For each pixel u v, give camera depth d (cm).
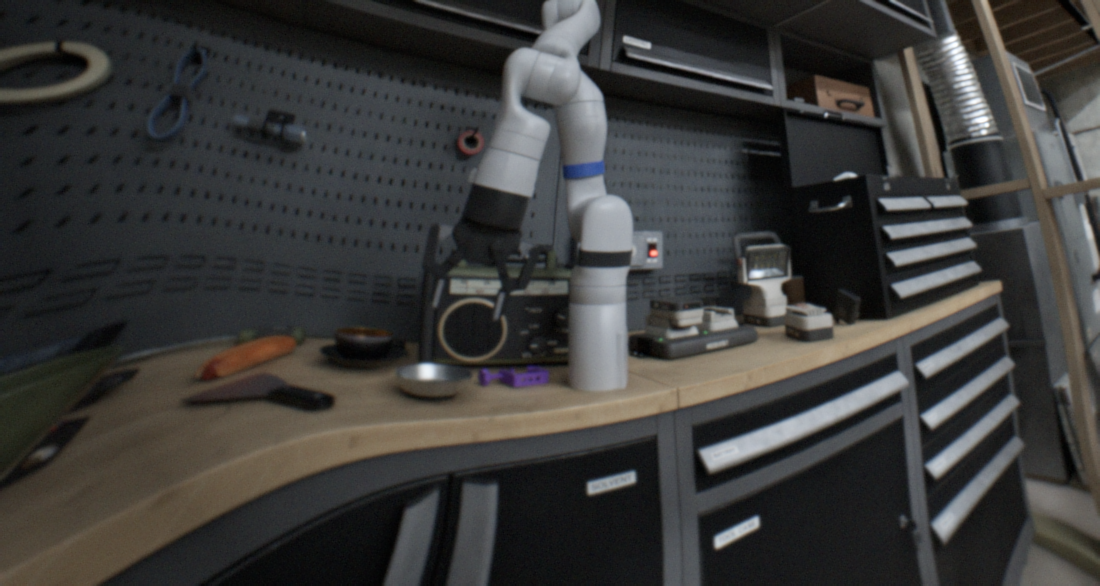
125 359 48.3
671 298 96.1
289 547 30.4
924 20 192.3
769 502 60.0
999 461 99.3
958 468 90.9
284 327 59.0
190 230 59.1
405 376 49.5
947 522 77.4
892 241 119.0
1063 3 303.0
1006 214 191.0
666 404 59.4
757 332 104.0
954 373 106.9
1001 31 383.9
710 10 155.7
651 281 118.6
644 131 140.2
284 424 34.3
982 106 216.6
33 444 29.7
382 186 88.1
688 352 81.7
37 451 32.6
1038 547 97.7
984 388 107.8
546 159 116.4
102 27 60.8
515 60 59.9
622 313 68.3
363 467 34.6
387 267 81.2
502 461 42.9
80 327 49.3
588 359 61.6
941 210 142.6
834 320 112.1
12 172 50.8
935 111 296.7
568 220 76.8
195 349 51.7
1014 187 153.1
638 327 110.4
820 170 157.8
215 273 59.0
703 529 51.6
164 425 35.1
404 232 86.9
